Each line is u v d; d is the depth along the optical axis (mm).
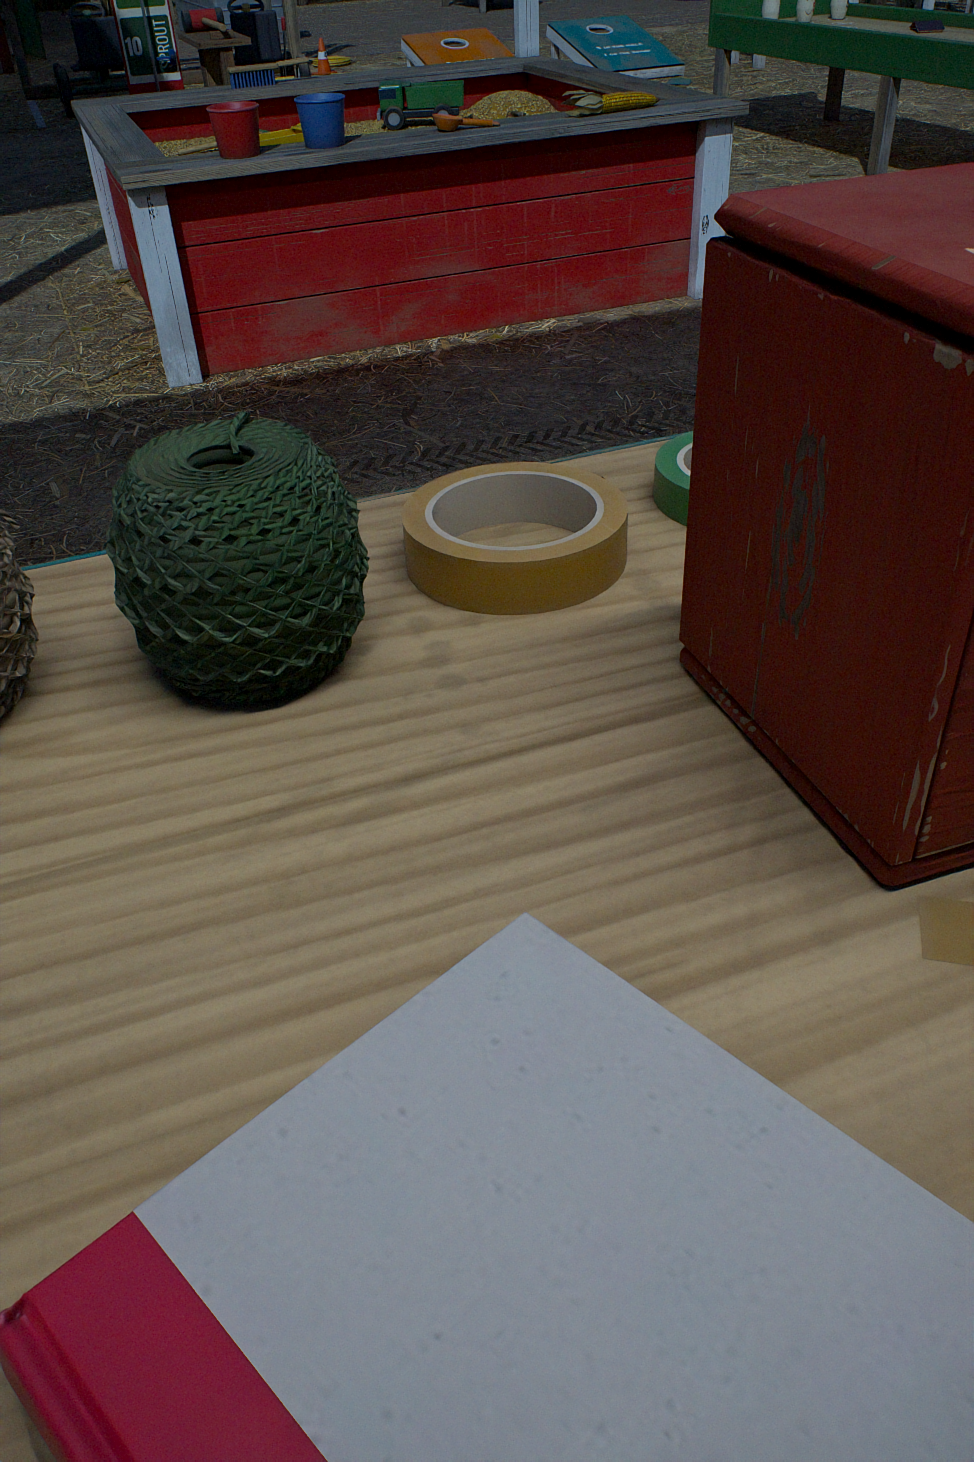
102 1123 272
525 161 3089
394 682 419
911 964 300
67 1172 262
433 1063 251
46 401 2994
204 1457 190
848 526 295
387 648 438
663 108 3107
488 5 12588
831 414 291
